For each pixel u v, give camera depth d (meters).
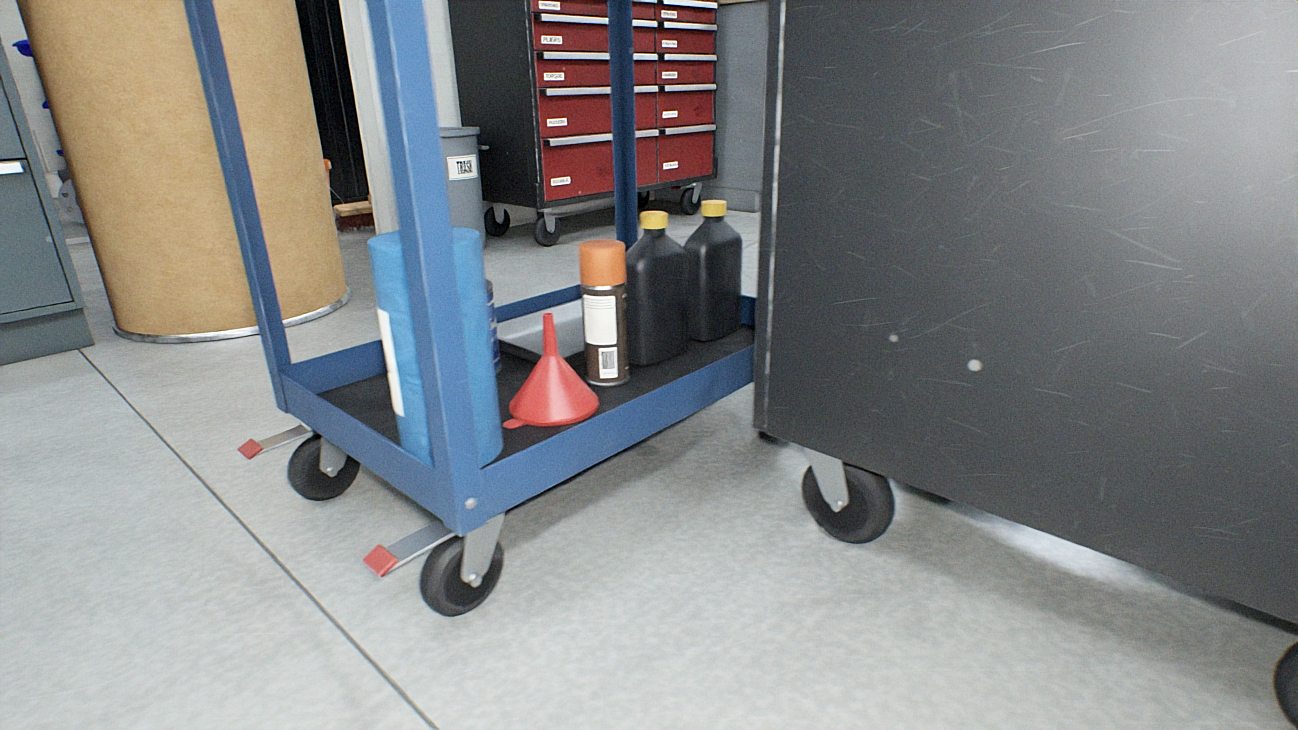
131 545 0.923
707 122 2.995
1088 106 0.539
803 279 0.755
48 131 4.257
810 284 0.751
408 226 0.594
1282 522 0.528
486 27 2.384
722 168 3.198
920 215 0.650
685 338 1.128
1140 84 0.513
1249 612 0.760
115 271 1.645
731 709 0.659
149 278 1.625
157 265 1.613
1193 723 0.632
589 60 2.461
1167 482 0.572
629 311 1.061
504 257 2.445
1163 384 0.555
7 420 1.294
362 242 2.752
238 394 1.381
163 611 0.803
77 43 1.448
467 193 2.446
